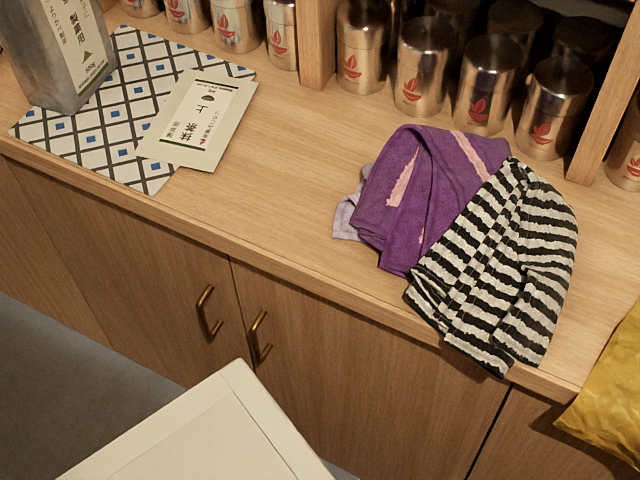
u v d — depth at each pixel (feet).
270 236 2.567
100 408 4.685
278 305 2.917
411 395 2.956
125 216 2.981
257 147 2.819
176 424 2.010
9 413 4.674
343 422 3.609
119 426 4.612
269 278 2.767
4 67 3.114
